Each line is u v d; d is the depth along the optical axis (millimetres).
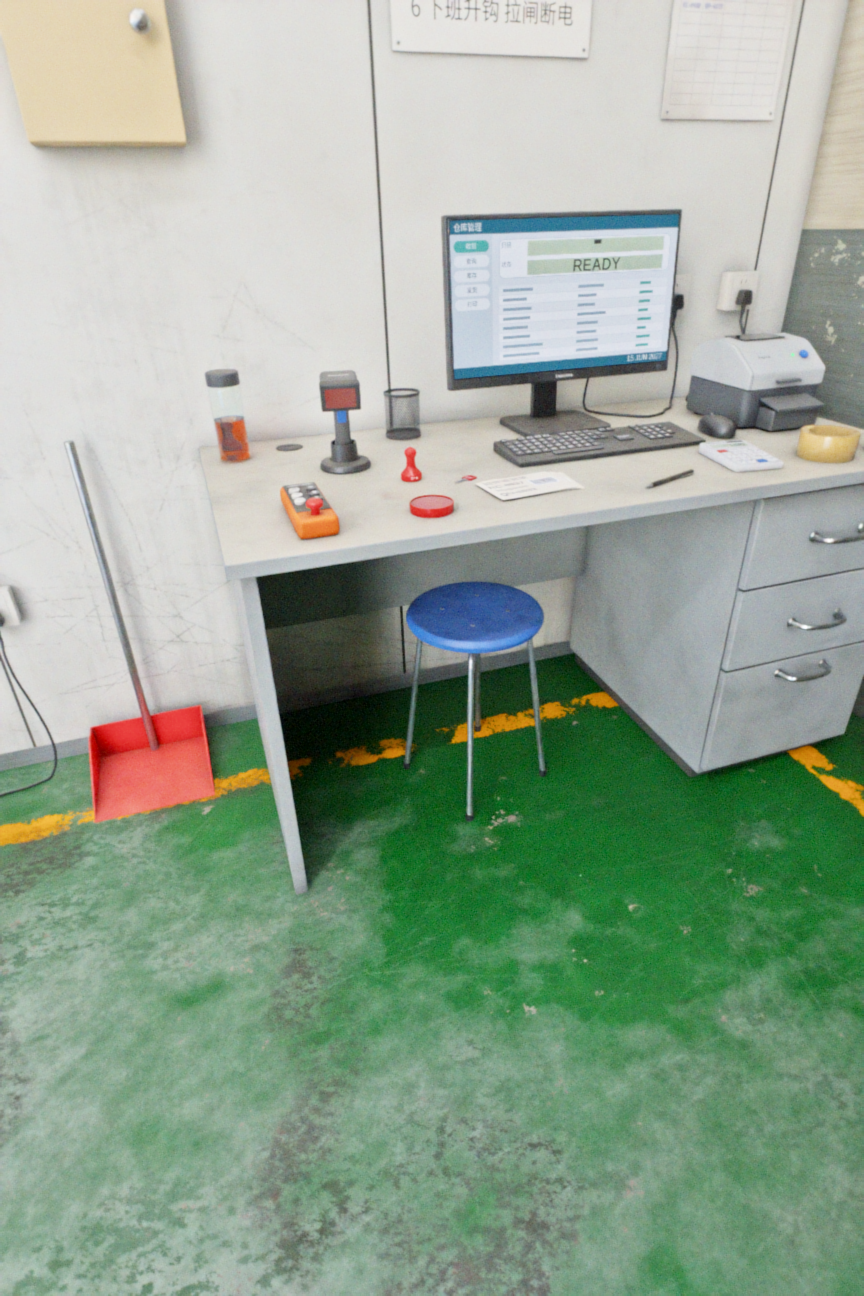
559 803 1675
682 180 1670
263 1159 1049
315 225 1478
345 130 1417
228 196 1407
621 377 1859
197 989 1287
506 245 1447
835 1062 1148
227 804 1701
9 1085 1150
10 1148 1071
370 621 1967
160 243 1408
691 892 1444
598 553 1937
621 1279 920
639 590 1781
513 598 1595
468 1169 1031
